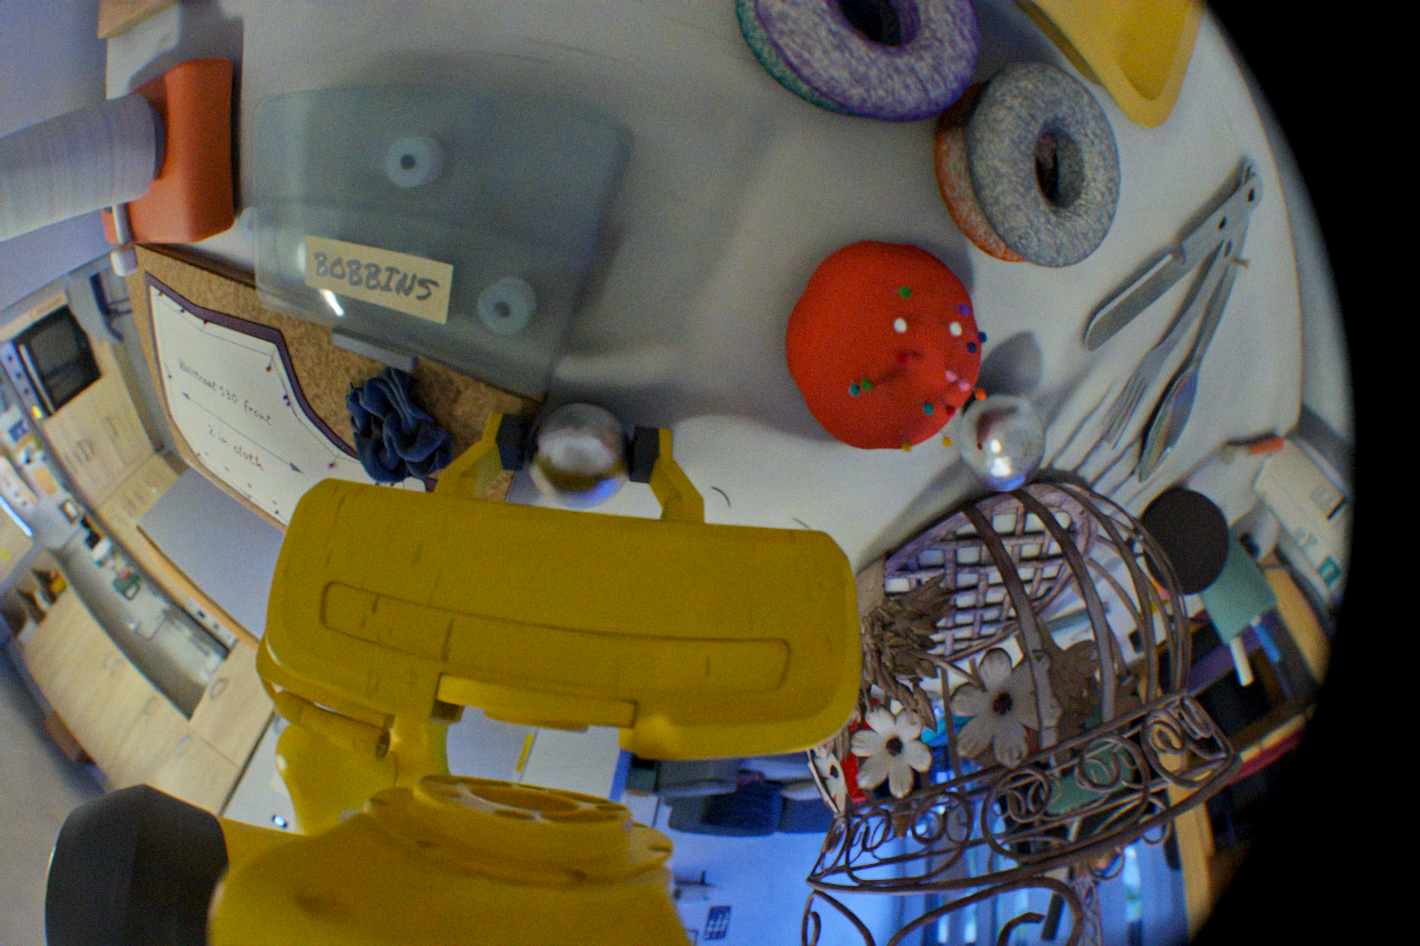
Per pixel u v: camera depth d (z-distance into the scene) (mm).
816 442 159
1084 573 67
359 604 112
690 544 121
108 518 1639
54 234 118
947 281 77
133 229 127
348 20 82
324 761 298
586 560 119
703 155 104
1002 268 83
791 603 108
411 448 188
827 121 82
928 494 153
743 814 1781
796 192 102
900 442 111
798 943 1256
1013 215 51
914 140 73
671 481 146
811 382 114
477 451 154
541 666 103
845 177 92
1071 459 105
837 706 82
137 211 118
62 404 1168
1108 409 81
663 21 75
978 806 1392
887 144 78
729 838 1994
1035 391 101
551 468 153
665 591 113
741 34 72
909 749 103
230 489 335
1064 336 81
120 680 1233
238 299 174
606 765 1478
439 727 415
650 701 93
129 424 1809
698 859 1855
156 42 70
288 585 111
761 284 127
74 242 142
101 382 1459
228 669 1522
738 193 109
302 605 107
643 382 166
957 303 77
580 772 1471
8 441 956
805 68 56
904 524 169
